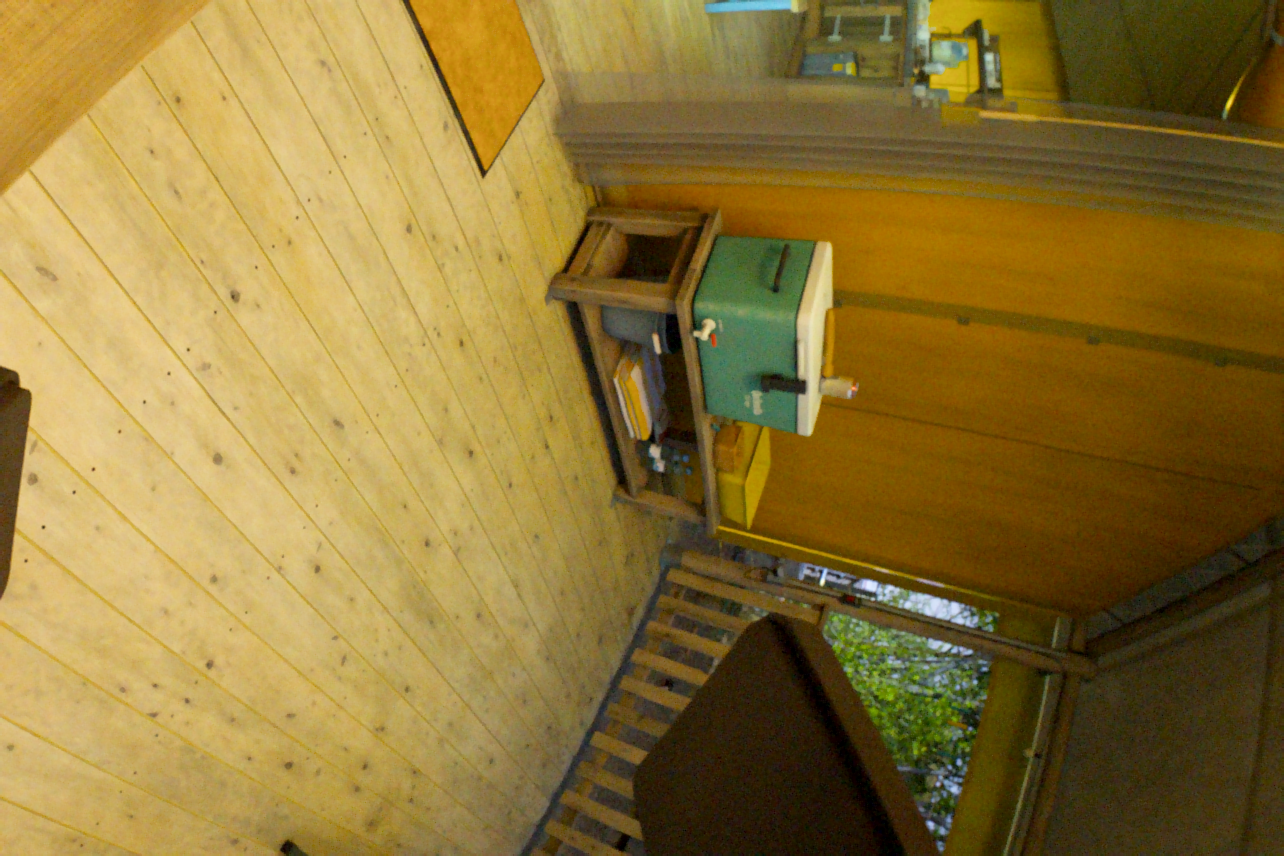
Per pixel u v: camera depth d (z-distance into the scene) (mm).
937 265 1853
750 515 2726
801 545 3281
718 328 2035
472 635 2387
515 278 2205
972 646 2639
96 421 1304
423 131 1794
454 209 1929
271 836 1844
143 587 1430
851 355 2319
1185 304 1312
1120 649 2136
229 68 1373
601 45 2418
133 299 1318
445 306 1964
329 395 1706
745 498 2548
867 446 2562
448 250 1936
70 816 1384
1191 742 1503
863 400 2418
